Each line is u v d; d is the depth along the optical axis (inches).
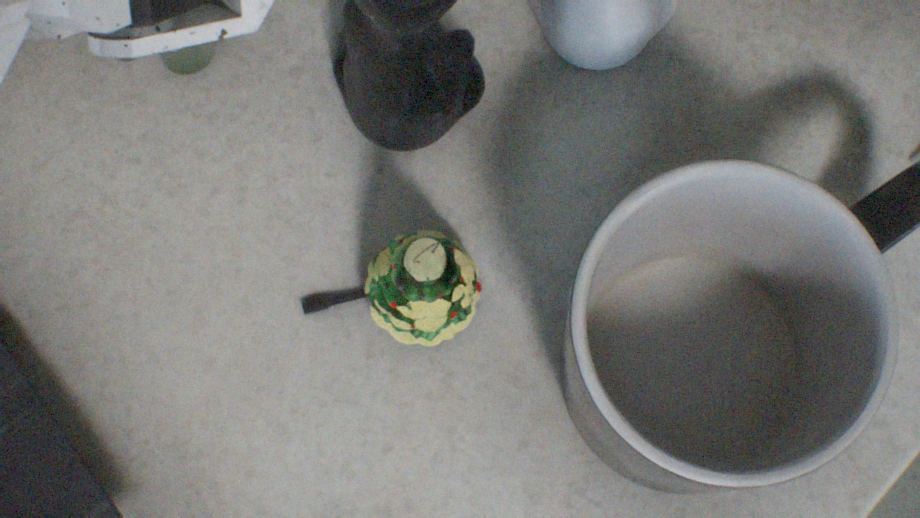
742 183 19.77
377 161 23.12
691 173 19.46
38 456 20.71
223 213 22.90
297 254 22.81
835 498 22.32
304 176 23.04
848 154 23.34
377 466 22.24
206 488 22.11
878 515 56.13
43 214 22.82
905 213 20.10
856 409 19.06
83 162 22.99
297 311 22.64
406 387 22.47
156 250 22.76
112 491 22.06
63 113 23.13
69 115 23.13
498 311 22.72
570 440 22.38
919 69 23.63
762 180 19.59
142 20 14.51
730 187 19.93
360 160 23.11
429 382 22.49
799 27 23.71
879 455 22.46
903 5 23.83
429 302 21.01
